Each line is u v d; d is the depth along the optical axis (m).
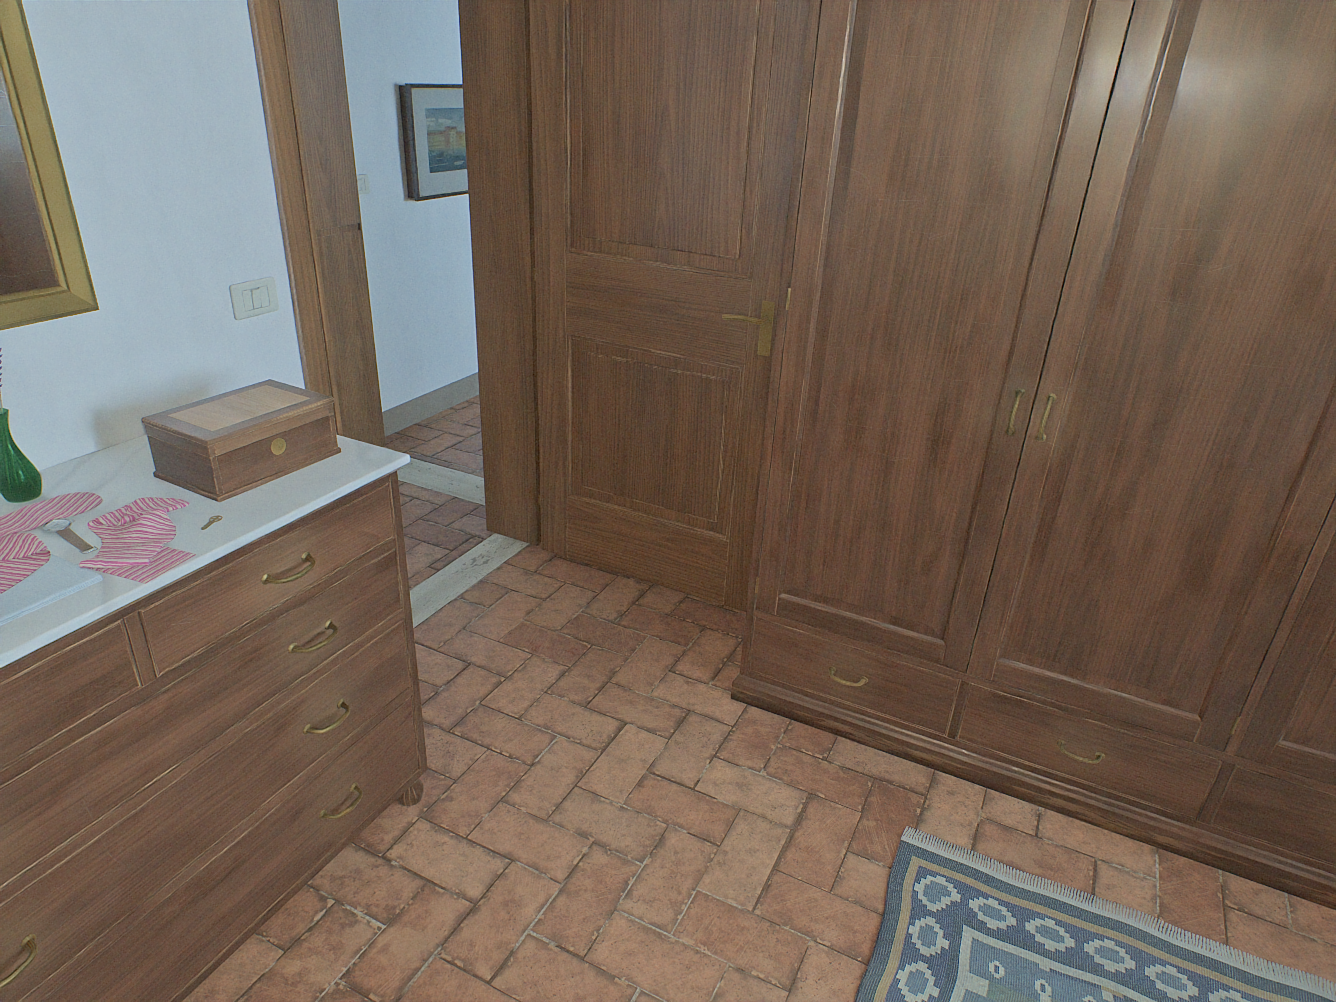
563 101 2.548
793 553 2.308
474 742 2.362
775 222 2.408
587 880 1.980
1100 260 1.722
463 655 2.699
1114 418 1.824
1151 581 1.920
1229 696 1.940
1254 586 1.831
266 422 1.587
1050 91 1.652
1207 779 2.037
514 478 3.243
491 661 2.679
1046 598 2.042
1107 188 1.670
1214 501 1.800
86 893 1.366
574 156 2.618
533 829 2.103
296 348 2.101
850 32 1.767
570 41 2.485
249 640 1.539
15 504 1.507
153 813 1.444
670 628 2.882
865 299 1.960
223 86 1.777
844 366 2.042
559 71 2.518
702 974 1.788
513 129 2.684
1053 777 2.214
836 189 1.901
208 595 1.438
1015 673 2.151
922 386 1.978
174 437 1.544
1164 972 1.836
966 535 2.077
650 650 2.768
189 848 1.530
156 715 1.403
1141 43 1.562
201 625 1.440
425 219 4.087
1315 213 1.546
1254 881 2.066
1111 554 1.936
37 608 1.236
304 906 1.886
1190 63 1.543
